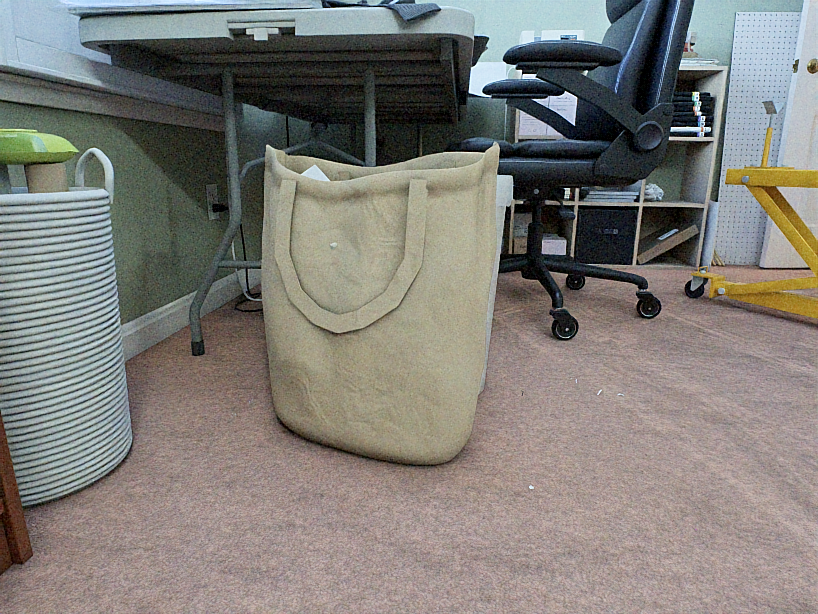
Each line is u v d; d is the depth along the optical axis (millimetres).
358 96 1776
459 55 1076
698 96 2298
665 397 1099
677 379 1194
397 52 1138
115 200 1238
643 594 587
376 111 2389
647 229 2743
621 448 897
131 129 1288
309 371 839
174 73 1151
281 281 845
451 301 749
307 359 836
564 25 2560
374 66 1106
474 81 1984
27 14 902
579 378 1197
